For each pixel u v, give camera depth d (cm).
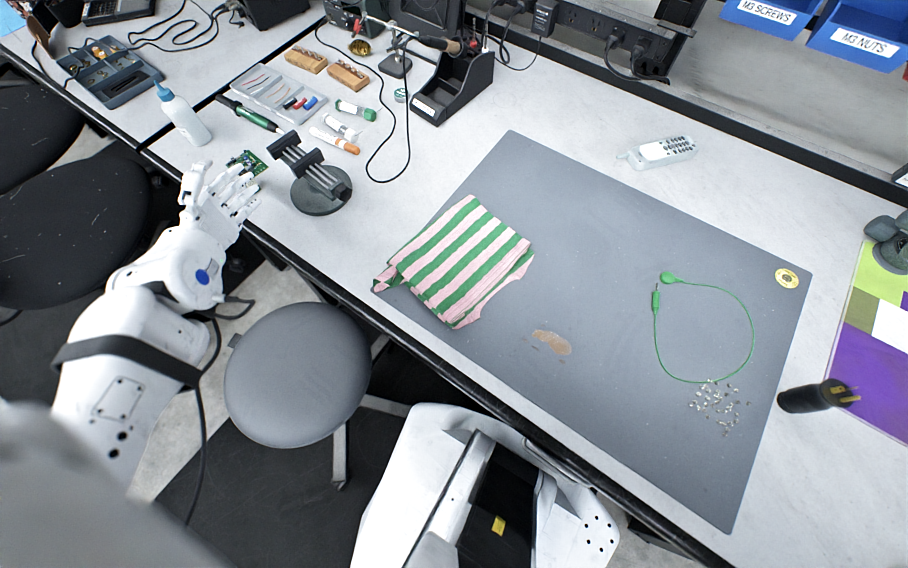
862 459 50.6
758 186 70.9
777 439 51.7
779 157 74.0
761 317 59.3
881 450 51.0
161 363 38.6
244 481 119.2
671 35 69.1
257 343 87.6
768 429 52.3
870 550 46.2
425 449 88.1
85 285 99.8
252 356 86.2
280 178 72.8
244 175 63.2
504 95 82.6
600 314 59.7
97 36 93.2
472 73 76.0
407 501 83.5
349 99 82.4
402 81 84.9
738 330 58.4
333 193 62.4
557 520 81.7
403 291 61.8
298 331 88.7
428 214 68.8
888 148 76.3
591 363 56.3
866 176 68.3
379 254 65.2
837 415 53.0
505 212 68.6
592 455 51.1
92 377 34.5
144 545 9.5
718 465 50.2
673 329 58.6
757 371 55.6
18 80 190.3
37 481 9.8
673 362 56.3
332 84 84.6
